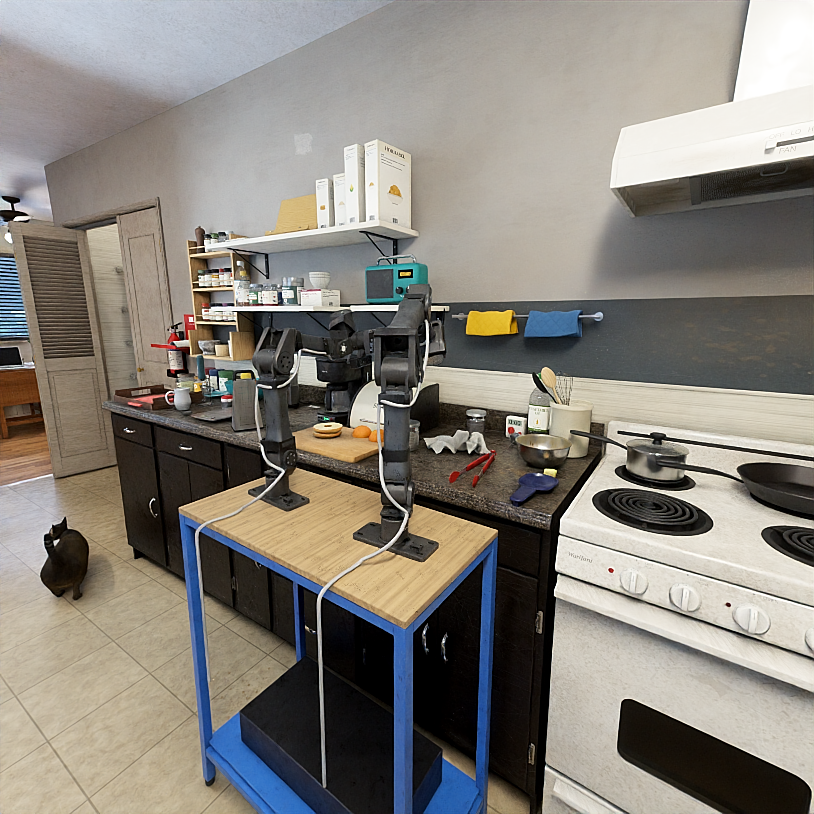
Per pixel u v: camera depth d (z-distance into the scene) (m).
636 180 0.997
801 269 1.151
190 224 2.617
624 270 1.372
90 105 2.524
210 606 2.046
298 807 1.094
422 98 1.658
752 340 1.227
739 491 1.130
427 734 1.432
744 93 1.033
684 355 1.320
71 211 3.450
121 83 2.277
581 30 1.339
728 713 0.840
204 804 1.240
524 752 1.149
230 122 2.274
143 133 2.727
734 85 1.168
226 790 1.273
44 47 1.997
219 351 2.461
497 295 1.616
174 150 2.581
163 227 2.781
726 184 1.069
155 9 1.730
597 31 1.316
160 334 3.026
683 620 0.851
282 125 2.077
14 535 2.716
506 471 1.255
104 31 1.871
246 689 1.601
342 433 1.580
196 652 1.192
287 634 1.676
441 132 1.637
